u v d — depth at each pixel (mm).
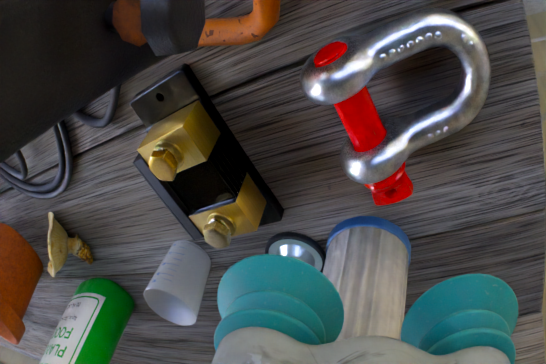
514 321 89
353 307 242
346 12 208
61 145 334
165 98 266
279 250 329
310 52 228
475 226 269
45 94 86
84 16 96
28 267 482
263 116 264
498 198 246
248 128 273
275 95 252
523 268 275
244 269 99
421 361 76
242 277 99
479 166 237
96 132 318
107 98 292
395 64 217
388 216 284
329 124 253
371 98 213
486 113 215
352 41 197
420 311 93
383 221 284
